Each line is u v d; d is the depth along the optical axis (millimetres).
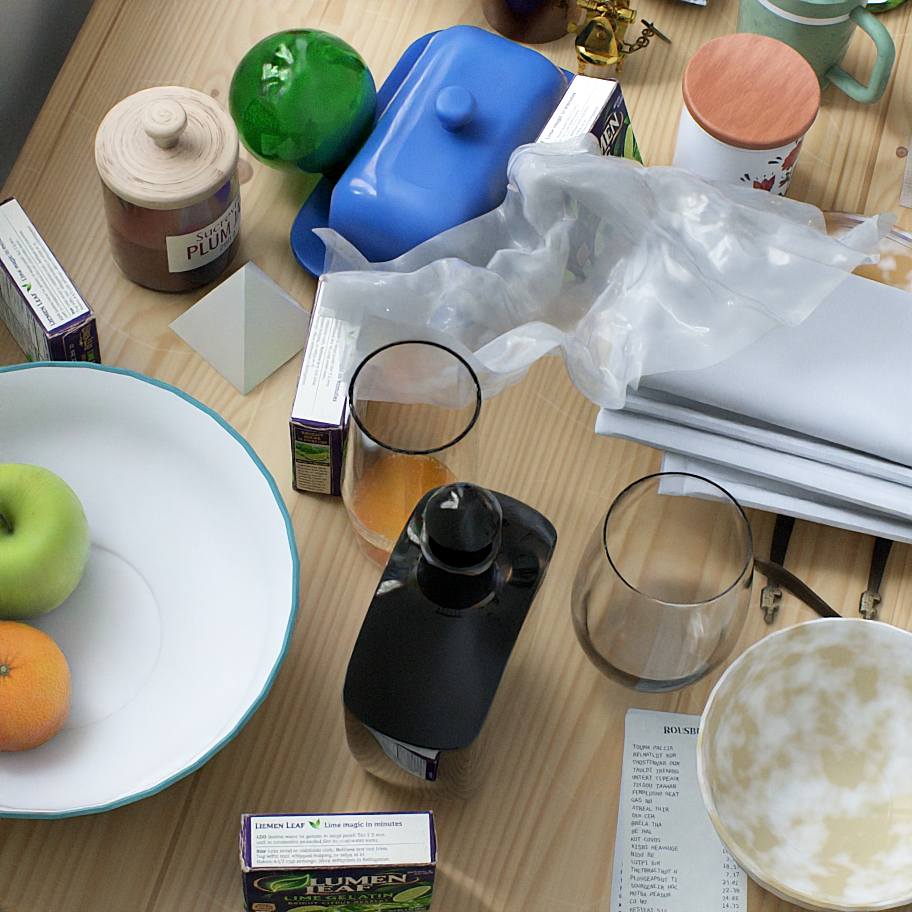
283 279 1284
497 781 1152
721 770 1130
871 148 1336
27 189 1309
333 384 1171
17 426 1195
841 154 1333
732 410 1168
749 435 1172
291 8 1373
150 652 1172
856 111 1348
